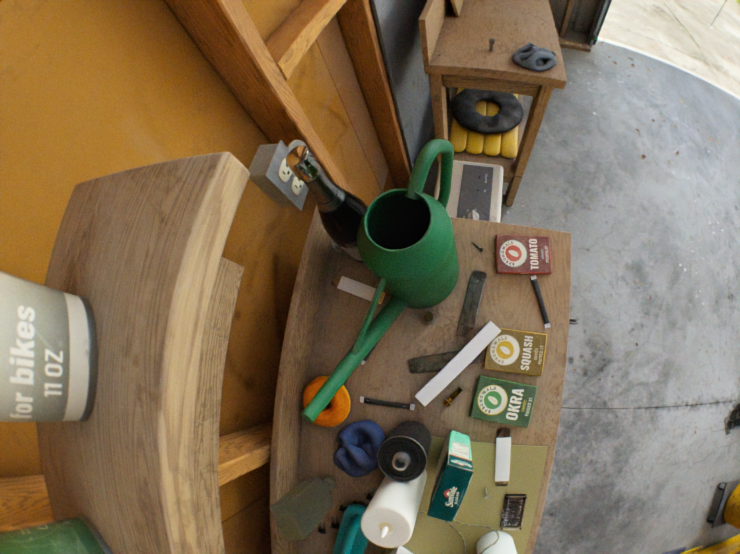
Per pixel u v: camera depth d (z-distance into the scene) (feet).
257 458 1.284
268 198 1.674
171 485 0.197
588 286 4.724
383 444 1.309
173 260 0.254
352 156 2.879
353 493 1.578
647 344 4.415
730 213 5.023
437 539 1.472
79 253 0.275
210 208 0.282
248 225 1.523
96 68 0.351
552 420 1.672
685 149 5.490
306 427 1.700
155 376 0.220
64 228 0.300
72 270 0.267
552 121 5.661
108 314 0.241
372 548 1.459
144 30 0.469
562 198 5.160
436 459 1.629
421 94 4.141
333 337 1.854
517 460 1.607
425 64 2.403
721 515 3.058
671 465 3.785
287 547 1.311
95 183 0.318
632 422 4.085
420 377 1.775
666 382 4.215
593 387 4.291
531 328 1.829
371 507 1.008
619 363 4.365
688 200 5.116
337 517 1.526
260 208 1.611
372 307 1.271
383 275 1.257
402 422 1.704
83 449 0.183
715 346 4.298
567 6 5.583
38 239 0.312
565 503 3.782
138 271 0.254
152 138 0.738
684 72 6.406
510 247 1.930
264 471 1.696
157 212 0.275
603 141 5.512
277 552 1.192
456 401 1.730
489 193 3.311
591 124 5.642
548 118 5.685
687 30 7.432
